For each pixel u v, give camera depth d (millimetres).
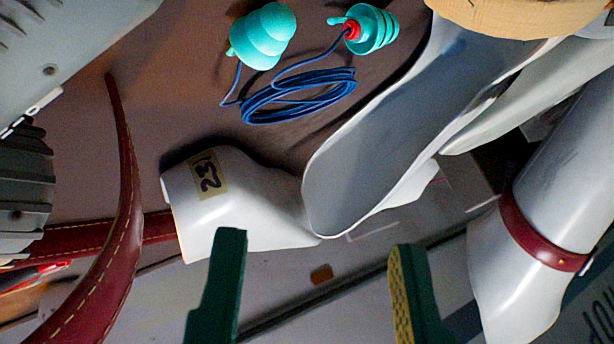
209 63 288
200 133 371
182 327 1244
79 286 190
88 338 198
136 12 164
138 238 243
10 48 148
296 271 1508
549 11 182
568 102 694
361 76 409
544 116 731
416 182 662
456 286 1876
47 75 164
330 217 474
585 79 361
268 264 1465
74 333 188
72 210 398
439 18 342
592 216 499
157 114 316
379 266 1685
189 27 249
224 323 144
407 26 361
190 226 379
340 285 1556
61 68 166
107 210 433
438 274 1852
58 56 161
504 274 554
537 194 518
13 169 195
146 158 370
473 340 1791
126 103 288
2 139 195
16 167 196
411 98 478
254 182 396
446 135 426
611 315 2398
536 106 351
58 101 257
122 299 224
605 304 2413
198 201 368
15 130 204
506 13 190
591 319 2282
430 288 166
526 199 531
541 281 546
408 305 159
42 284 552
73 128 287
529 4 179
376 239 1759
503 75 296
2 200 190
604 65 350
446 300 1811
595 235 521
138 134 329
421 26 372
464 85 472
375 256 1718
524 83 317
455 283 1880
